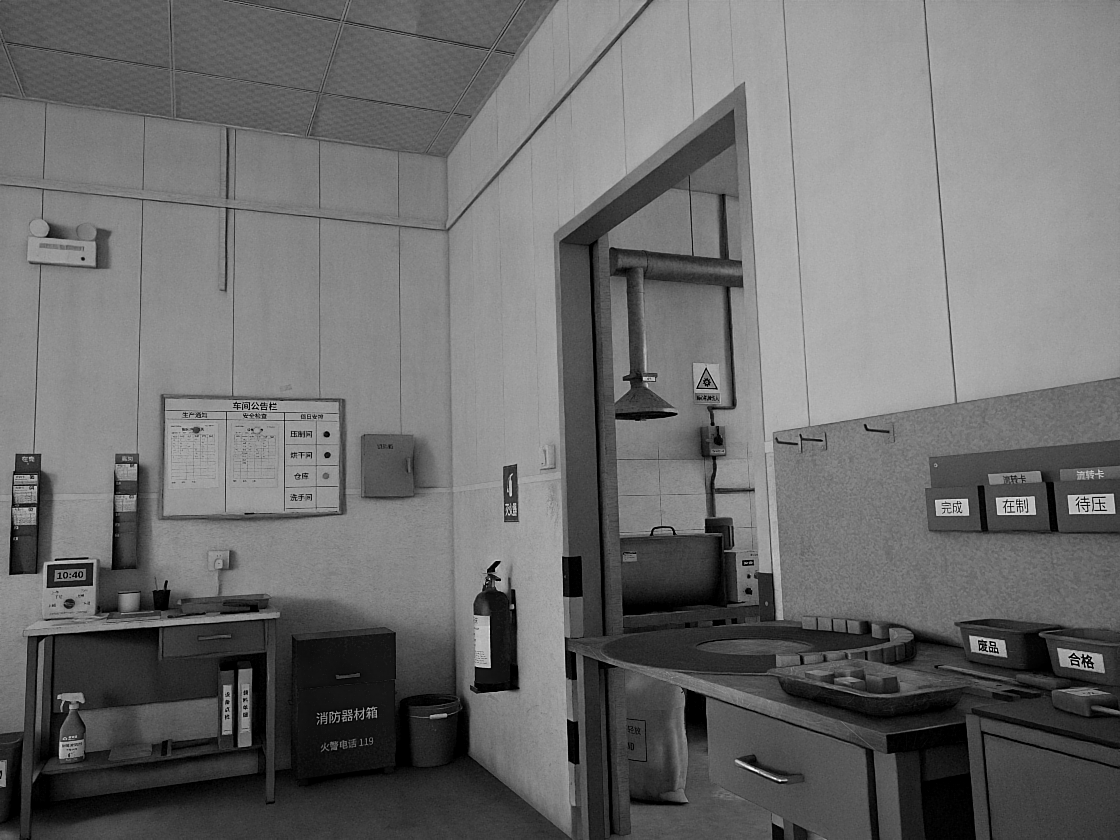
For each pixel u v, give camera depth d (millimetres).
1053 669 1234
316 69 3691
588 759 1693
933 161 1590
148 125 4058
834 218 1831
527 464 3458
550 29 3306
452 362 4464
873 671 1210
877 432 1689
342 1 3216
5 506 3665
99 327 3880
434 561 4346
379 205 4446
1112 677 1154
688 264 4691
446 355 4494
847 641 1591
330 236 4330
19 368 3742
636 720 3382
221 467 4001
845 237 1800
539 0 3245
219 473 3995
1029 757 828
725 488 5040
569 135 3124
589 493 3123
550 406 3248
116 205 3965
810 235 1901
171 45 3479
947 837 1021
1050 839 807
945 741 984
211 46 3491
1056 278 1361
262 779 3822
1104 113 1295
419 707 3937
